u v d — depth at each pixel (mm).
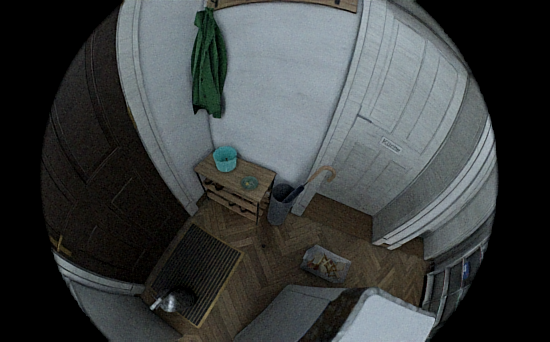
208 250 1123
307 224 1397
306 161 965
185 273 937
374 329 138
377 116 796
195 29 455
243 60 623
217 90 751
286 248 1222
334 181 1440
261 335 415
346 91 523
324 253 1138
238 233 1274
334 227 1384
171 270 919
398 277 923
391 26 248
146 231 785
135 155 567
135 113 457
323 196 1637
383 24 184
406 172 920
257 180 1059
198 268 996
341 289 345
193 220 1290
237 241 1222
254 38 503
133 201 627
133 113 445
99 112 257
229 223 1328
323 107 659
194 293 819
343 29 319
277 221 1281
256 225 1342
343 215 1486
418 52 256
